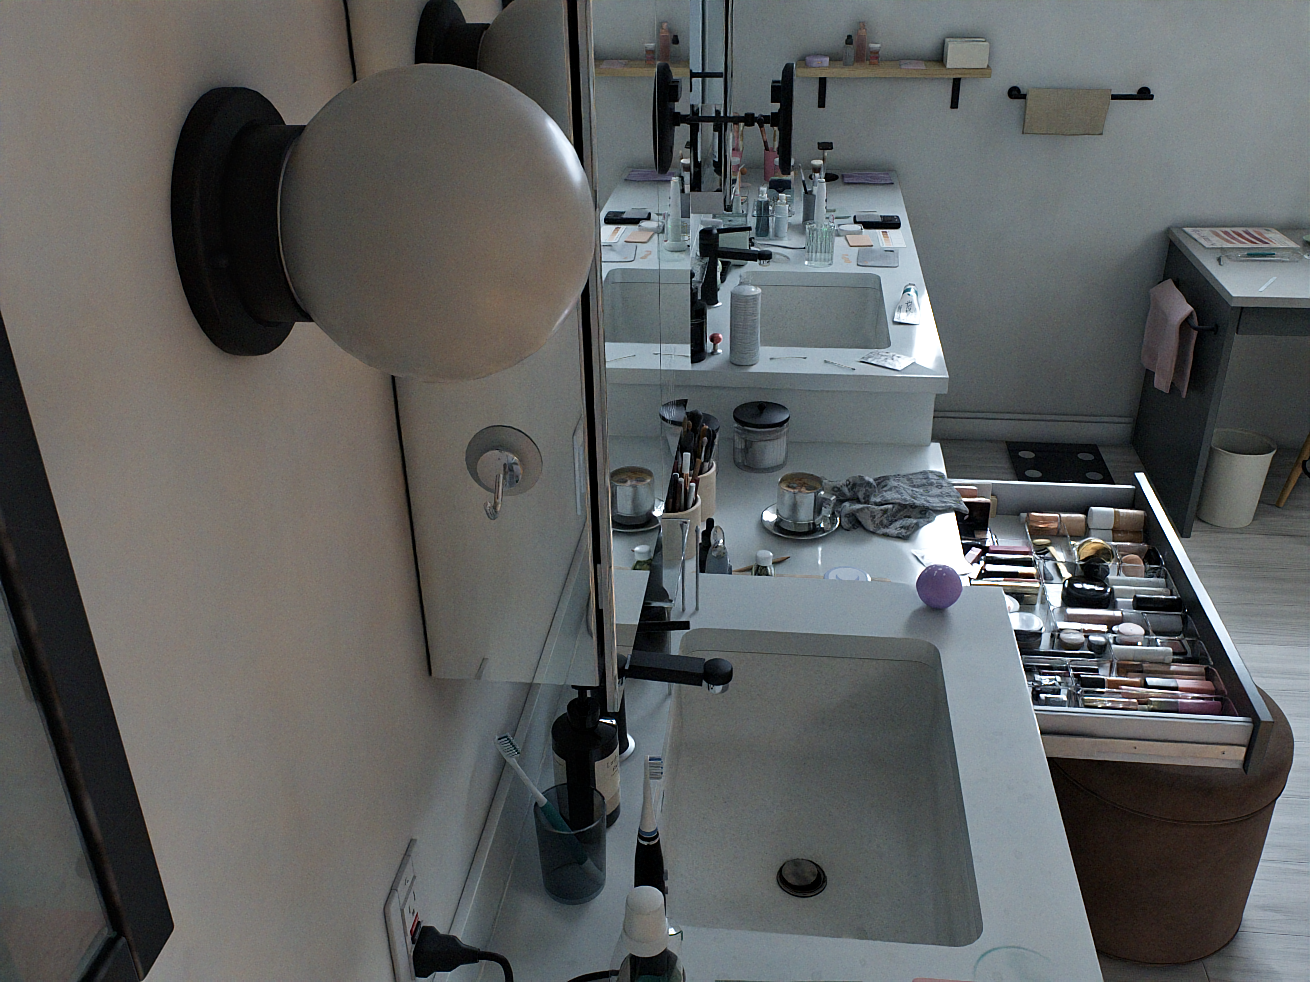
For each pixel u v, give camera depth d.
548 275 0.547
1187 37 3.529
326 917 0.755
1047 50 3.587
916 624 1.595
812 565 2.023
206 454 0.576
